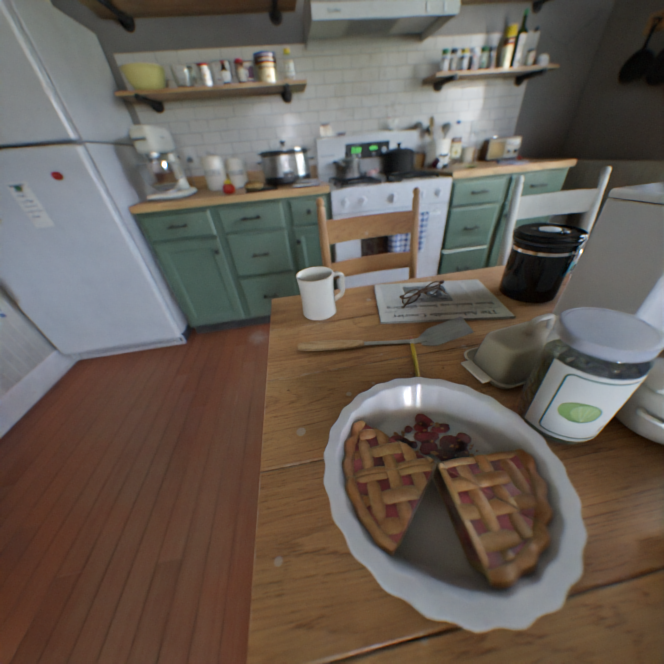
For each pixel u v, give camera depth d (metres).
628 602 0.210
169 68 1.568
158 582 0.824
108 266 1.469
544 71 1.699
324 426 0.365
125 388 1.569
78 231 1.351
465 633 0.203
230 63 1.599
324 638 0.206
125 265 1.481
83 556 0.896
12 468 1.190
